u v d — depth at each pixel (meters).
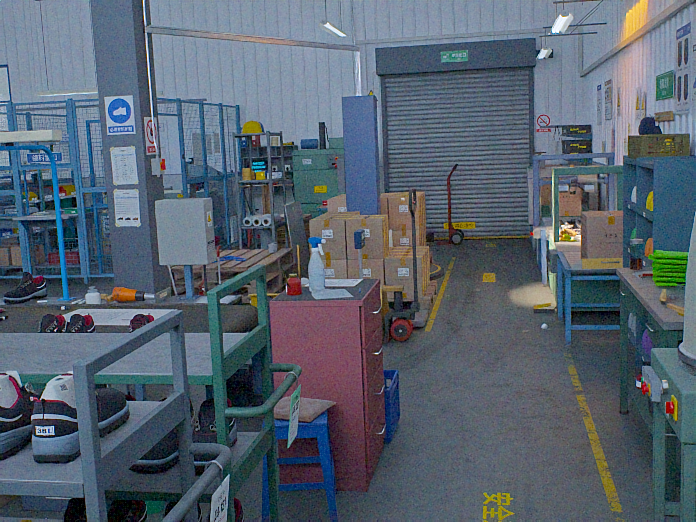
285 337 3.830
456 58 12.398
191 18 13.415
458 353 6.268
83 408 1.334
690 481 2.673
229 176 12.937
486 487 3.862
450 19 12.699
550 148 12.645
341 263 7.853
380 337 4.265
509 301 8.131
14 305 4.889
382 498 3.793
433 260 11.065
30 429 1.539
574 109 12.554
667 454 3.458
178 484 2.072
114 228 6.706
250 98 13.437
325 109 13.246
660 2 6.549
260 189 13.161
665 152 5.315
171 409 1.670
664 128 6.481
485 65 12.342
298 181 12.790
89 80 13.880
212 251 4.881
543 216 10.076
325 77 13.171
